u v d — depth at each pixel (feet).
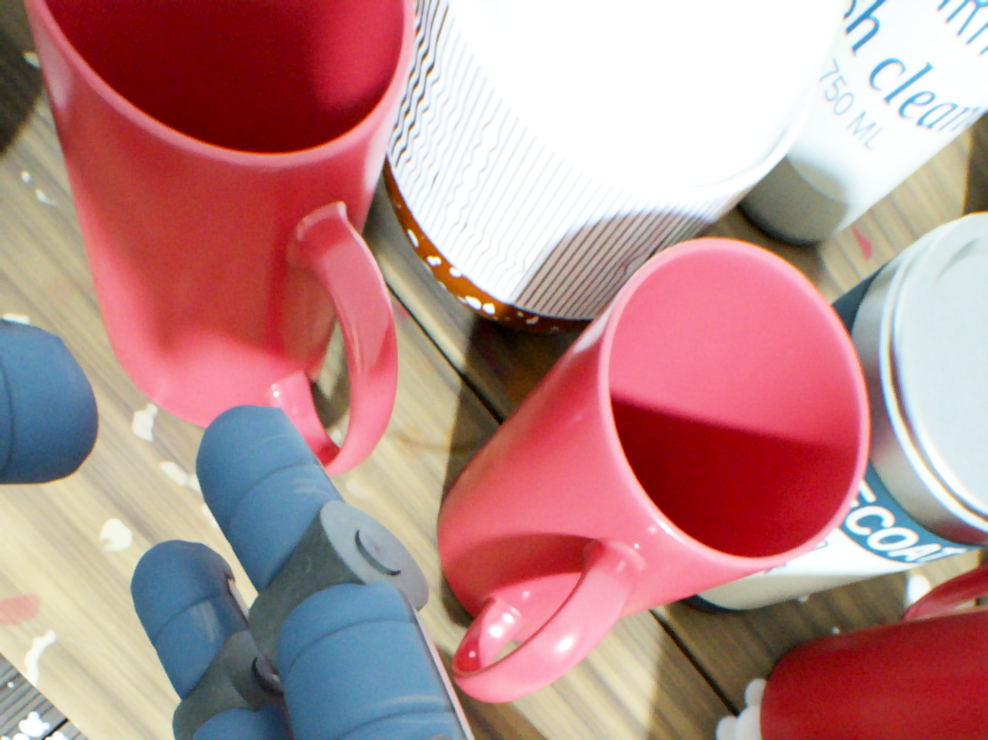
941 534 0.538
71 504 0.642
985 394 0.516
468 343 0.754
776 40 0.453
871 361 0.503
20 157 0.640
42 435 0.219
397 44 0.413
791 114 0.508
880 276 0.522
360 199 0.450
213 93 0.552
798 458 0.532
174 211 0.409
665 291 0.491
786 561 0.459
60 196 0.648
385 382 0.480
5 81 0.639
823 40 0.477
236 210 0.403
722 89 0.458
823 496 0.498
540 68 0.462
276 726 0.237
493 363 0.761
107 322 0.600
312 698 0.180
